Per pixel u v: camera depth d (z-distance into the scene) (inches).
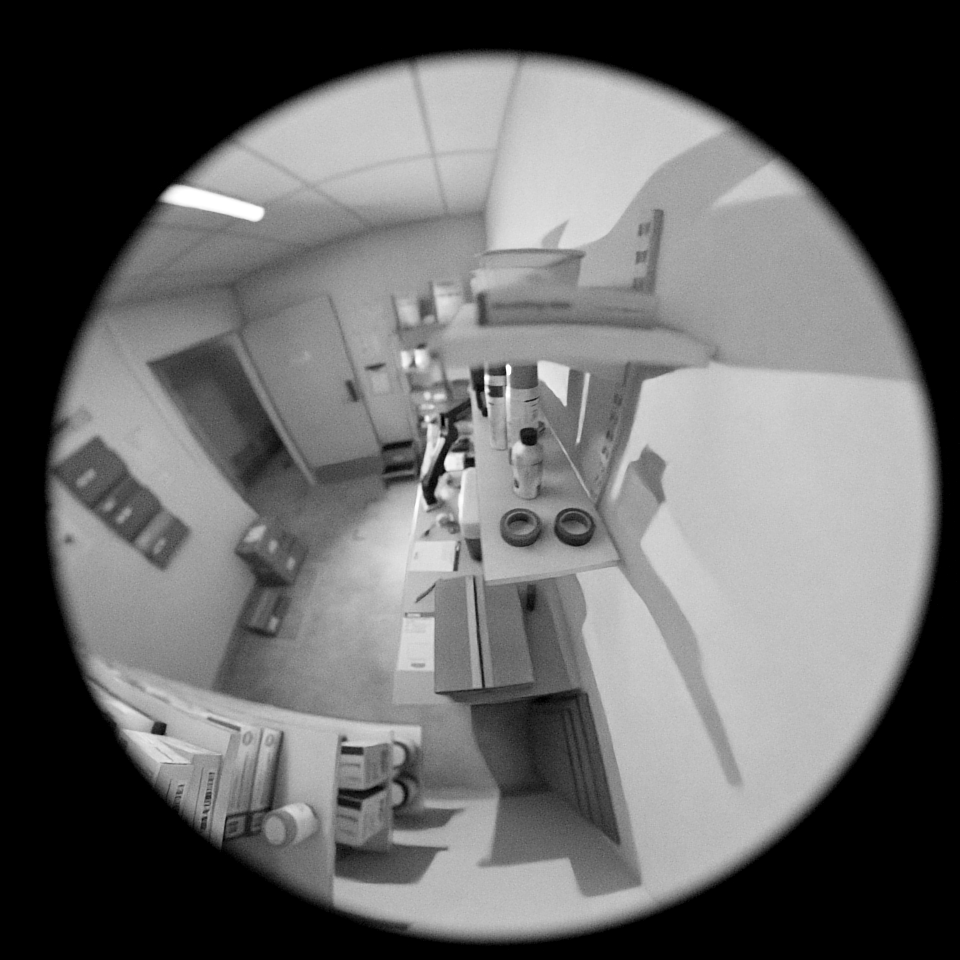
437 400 88.41
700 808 5.69
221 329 53.58
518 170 19.00
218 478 58.04
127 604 26.07
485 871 11.71
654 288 8.28
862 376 2.35
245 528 67.86
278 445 149.58
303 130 11.26
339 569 77.91
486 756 39.91
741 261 4.22
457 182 34.35
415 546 41.52
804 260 2.61
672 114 3.04
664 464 10.56
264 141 10.28
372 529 90.79
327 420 93.99
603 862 10.69
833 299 2.40
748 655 5.79
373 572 76.84
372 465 114.33
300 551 80.73
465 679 21.15
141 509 32.26
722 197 3.65
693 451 8.56
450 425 40.40
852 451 2.90
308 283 61.25
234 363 105.42
